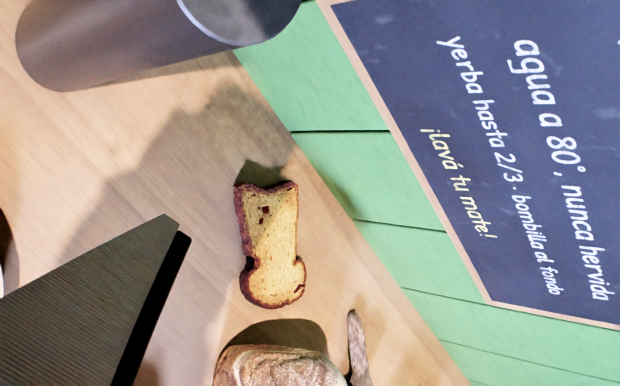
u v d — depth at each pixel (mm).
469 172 368
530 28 253
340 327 530
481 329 589
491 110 312
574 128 293
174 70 353
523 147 325
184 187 375
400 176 425
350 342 529
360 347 526
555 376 603
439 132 349
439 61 299
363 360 527
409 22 285
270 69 387
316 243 491
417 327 637
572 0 230
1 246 271
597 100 270
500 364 647
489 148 340
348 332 531
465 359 686
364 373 526
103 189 324
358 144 416
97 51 210
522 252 417
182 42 182
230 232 414
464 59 290
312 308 496
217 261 407
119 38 193
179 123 364
